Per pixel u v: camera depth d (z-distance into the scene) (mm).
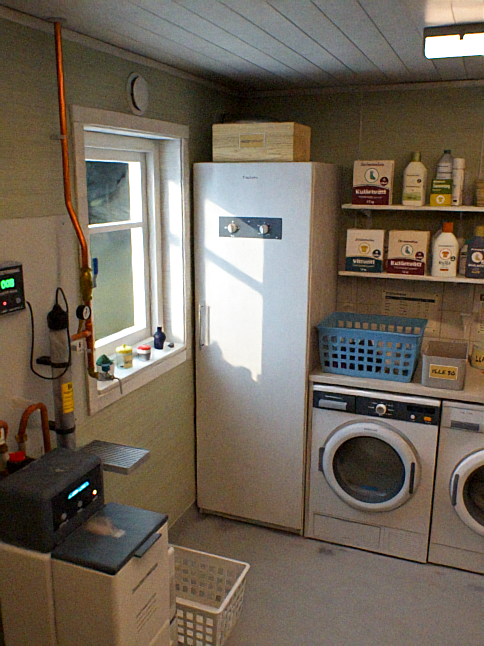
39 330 1997
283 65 2620
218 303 3012
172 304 3002
